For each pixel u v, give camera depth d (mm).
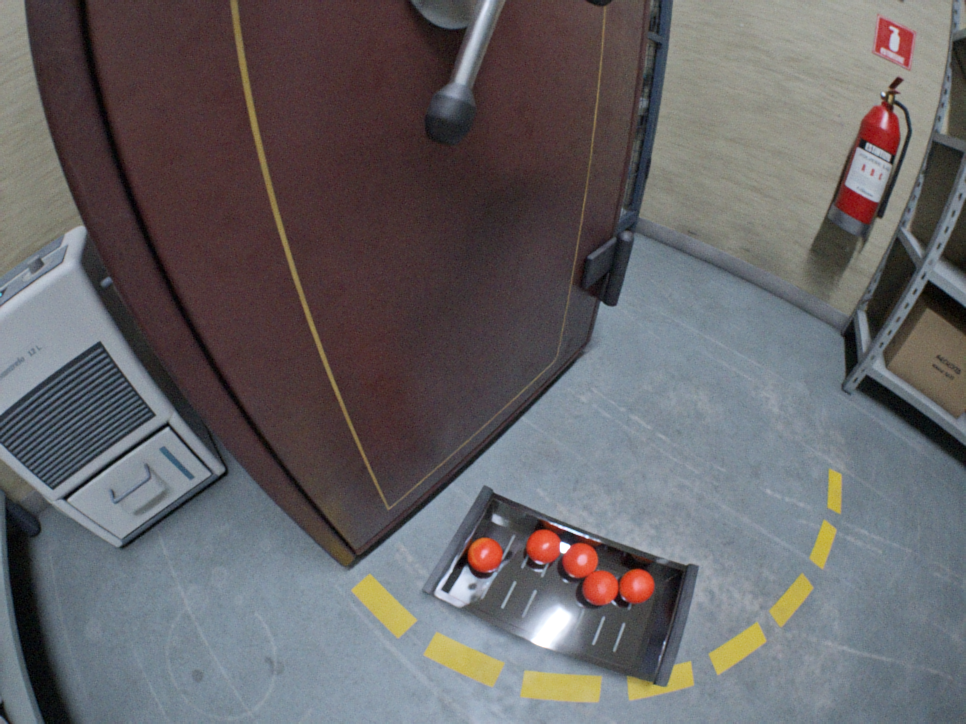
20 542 480
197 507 675
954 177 502
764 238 1200
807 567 525
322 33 193
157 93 142
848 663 336
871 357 799
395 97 261
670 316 1151
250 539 638
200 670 421
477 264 448
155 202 173
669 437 814
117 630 427
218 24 144
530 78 354
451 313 456
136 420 517
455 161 343
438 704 436
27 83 282
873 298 937
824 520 592
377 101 252
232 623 504
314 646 497
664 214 1473
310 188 251
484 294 490
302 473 384
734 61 927
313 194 256
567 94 413
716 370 967
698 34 955
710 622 496
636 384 941
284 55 185
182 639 457
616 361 1005
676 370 973
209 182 194
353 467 451
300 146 229
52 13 67
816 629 421
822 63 702
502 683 463
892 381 722
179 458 619
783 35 744
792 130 916
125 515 546
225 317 246
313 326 313
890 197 742
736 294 1252
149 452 559
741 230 1257
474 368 563
